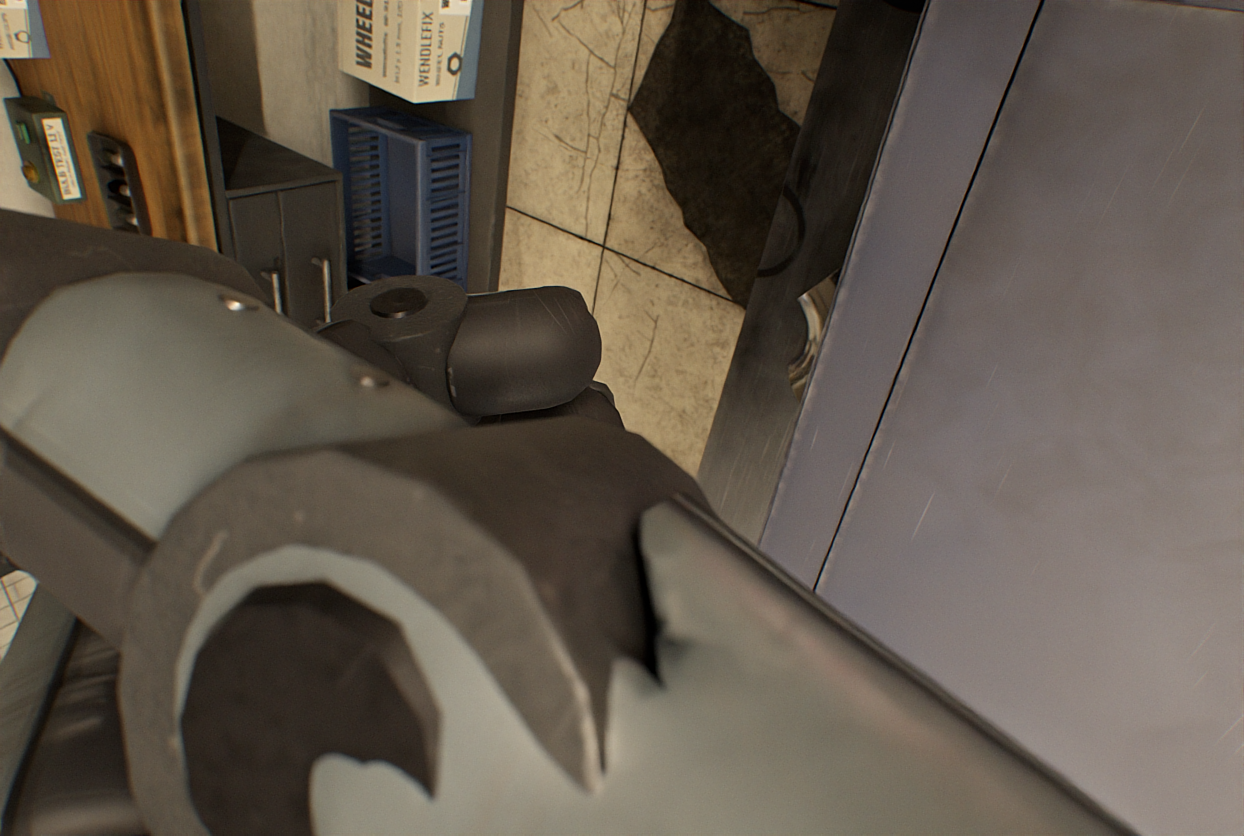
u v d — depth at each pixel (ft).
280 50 5.256
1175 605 0.956
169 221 3.712
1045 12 0.793
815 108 1.730
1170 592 0.954
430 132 5.414
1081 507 0.974
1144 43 0.758
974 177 0.900
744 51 4.637
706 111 4.936
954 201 0.923
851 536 1.197
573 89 5.434
